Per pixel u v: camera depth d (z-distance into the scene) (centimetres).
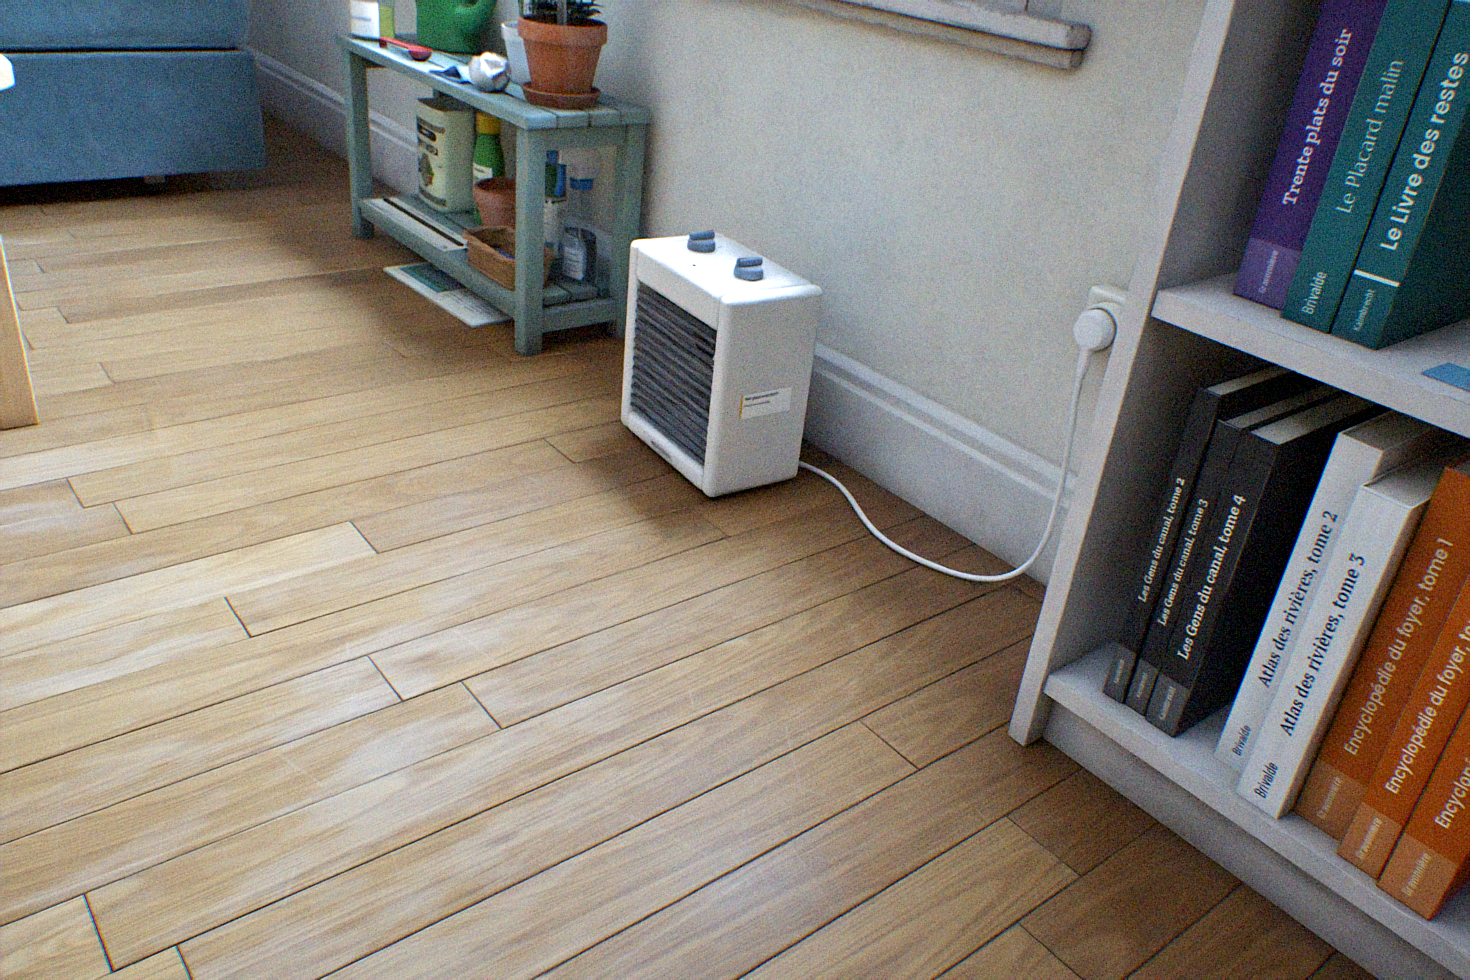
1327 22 72.8
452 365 161.3
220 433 137.5
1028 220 117.7
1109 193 109.7
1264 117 80.4
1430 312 77.2
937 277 129.0
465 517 126.0
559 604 113.4
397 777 90.7
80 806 85.1
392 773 91.1
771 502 135.5
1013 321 122.1
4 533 115.0
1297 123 75.7
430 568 116.7
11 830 82.6
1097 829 93.1
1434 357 74.1
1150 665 91.8
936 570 125.7
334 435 139.8
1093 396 116.4
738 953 79.3
